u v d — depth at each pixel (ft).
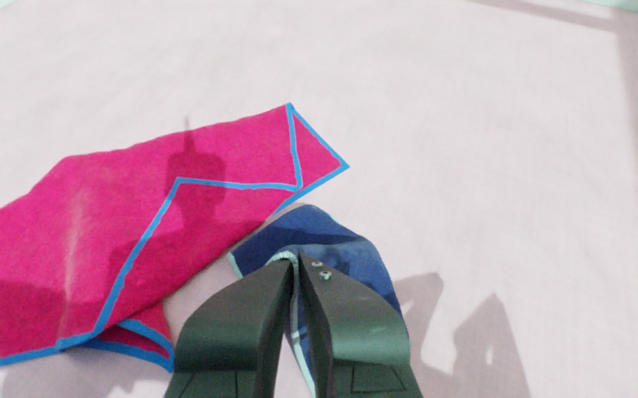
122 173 0.849
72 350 0.623
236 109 1.014
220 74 1.113
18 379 0.595
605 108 1.031
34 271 0.700
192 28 1.278
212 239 0.723
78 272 0.622
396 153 0.916
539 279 0.711
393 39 1.245
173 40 1.229
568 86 1.092
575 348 0.633
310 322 0.356
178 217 0.771
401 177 0.868
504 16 1.351
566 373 0.608
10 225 0.748
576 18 1.346
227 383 0.200
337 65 1.148
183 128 0.965
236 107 1.019
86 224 0.710
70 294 0.591
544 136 0.959
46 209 0.780
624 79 1.117
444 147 0.930
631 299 0.688
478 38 1.254
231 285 0.298
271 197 0.770
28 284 0.683
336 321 0.227
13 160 0.889
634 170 0.888
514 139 0.951
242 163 0.871
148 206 0.795
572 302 0.683
